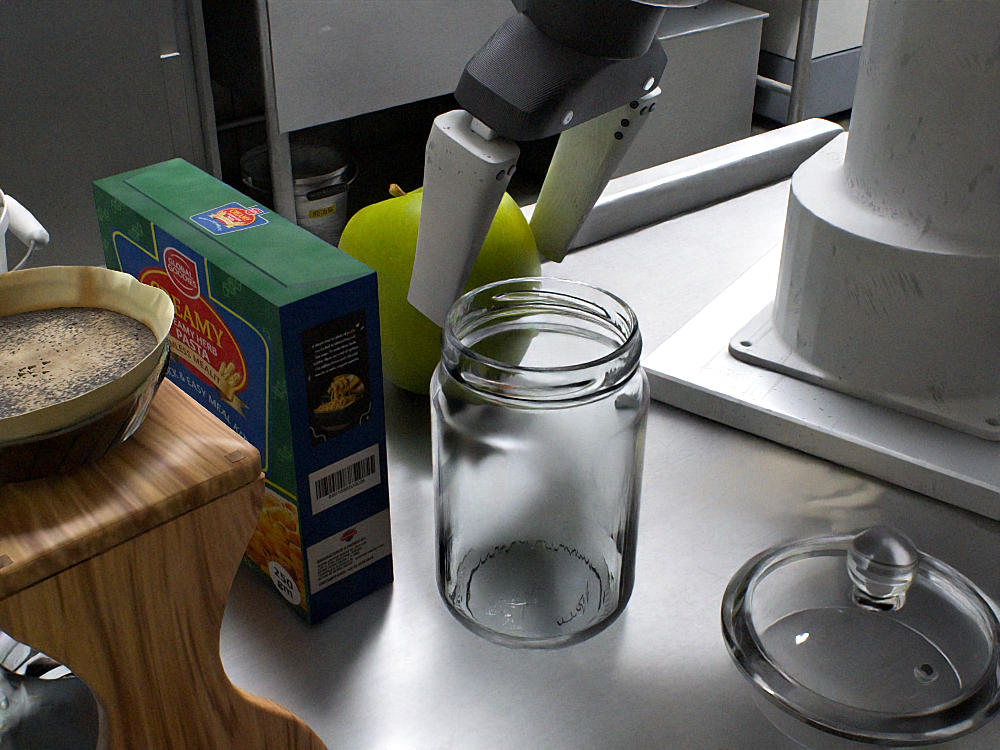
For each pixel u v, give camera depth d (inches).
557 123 17.45
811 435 20.45
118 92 77.42
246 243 15.86
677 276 26.36
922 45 18.69
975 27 18.19
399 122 119.95
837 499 19.60
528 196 108.80
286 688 16.11
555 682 16.23
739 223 28.72
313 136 114.59
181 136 81.40
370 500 16.85
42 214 77.75
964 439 20.02
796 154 31.08
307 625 17.13
